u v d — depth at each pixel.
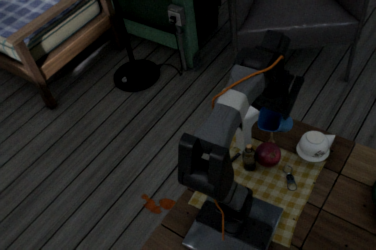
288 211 1.108
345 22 2.137
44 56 2.472
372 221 1.064
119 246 1.899
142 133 2.352
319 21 2.148
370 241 1.030
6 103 2.664
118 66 2.788
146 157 2.230
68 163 2.267
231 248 1.039
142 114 2.455
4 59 2.479
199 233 1.076
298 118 2.291
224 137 0.710
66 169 2.240
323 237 1.050
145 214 1.995
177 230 1.110
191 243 1.060
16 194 2.168
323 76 2.492
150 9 2.682
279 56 0.806
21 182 2.217
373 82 2.409
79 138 2.383
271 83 0.864
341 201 1.111
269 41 0.855
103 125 2.431
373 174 1.156
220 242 1.053
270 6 2.214
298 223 1.083
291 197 1.135
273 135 1.290
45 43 2.418
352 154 1.208
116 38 2.832
